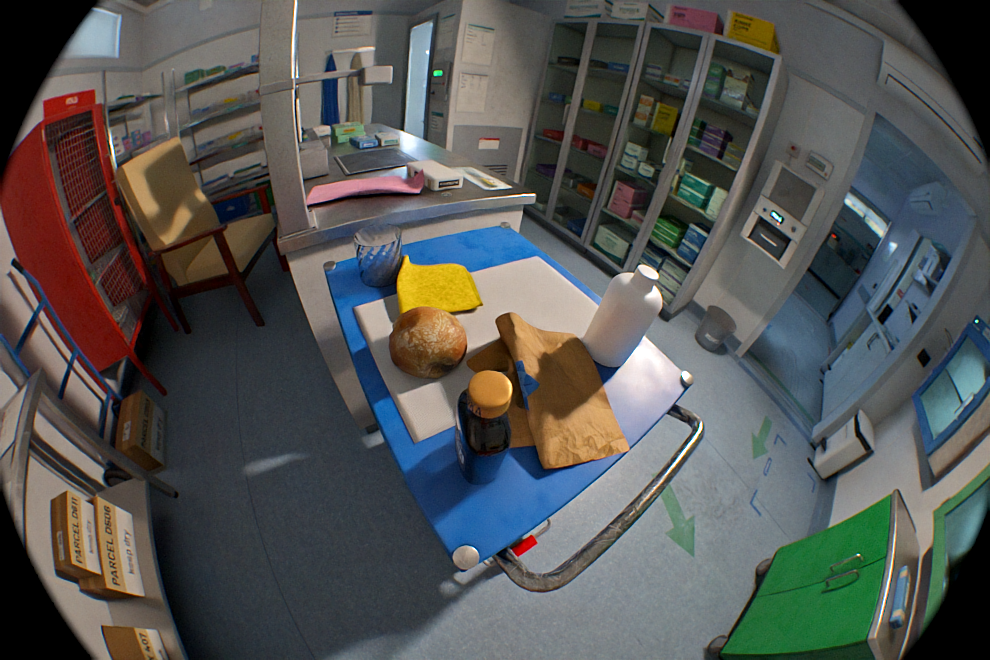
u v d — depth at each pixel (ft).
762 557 2.589
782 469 3.754
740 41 2.211
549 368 1.168
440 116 6.411
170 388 3.184
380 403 1.085
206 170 5.417
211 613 1.266
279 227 1.598
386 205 1.954
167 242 2.837
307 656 1.443
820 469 3.509
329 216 1.774
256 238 4.178
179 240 2.854
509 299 1.627
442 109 6.221
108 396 1.726
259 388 3.754
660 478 0.988
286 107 1.021
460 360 1.224
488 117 6.659
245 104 4.340
